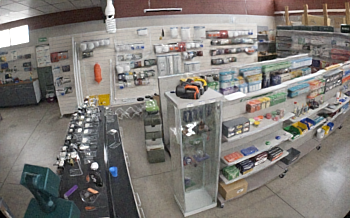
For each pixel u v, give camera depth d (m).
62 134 3.903
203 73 3.419
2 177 1.994
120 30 5.204
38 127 4.130
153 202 2.124
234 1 8.259
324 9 4.888
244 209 1.839
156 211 1.961
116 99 5.454
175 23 7.562
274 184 2.156
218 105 1.702
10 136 3.437
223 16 8.186
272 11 9.083
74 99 5.061
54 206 0.471
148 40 5.498
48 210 0.440
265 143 2.055
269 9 8.997
